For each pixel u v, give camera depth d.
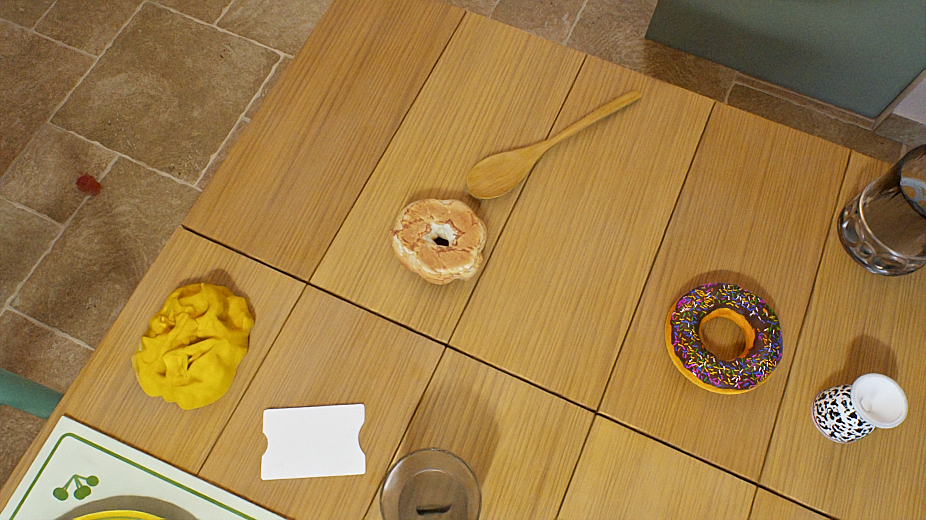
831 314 0.662
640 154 0.730
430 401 0.629
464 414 0.624
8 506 0.591
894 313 0.662
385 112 0.749
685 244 0.690
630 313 0.661
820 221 0.700
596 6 1.769
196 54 1.715
